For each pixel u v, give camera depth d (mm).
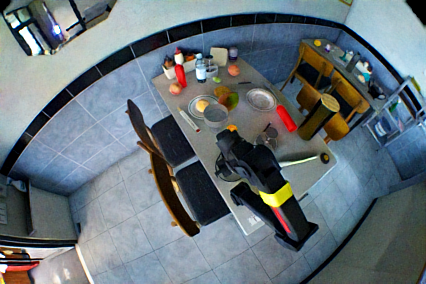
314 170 739
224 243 1322
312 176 729
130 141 1495
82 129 1005
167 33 758
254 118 855
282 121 843
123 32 606
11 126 467
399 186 1087
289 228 325
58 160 1043
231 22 853
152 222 1411
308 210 1359
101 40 568
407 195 675
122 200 1493
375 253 644
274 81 1841
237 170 363
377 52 863
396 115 1030
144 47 772
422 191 455
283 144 795
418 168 880
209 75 965
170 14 642
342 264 900
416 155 887
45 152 873
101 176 1593
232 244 1315
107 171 1608
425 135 615
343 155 1518
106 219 1431
